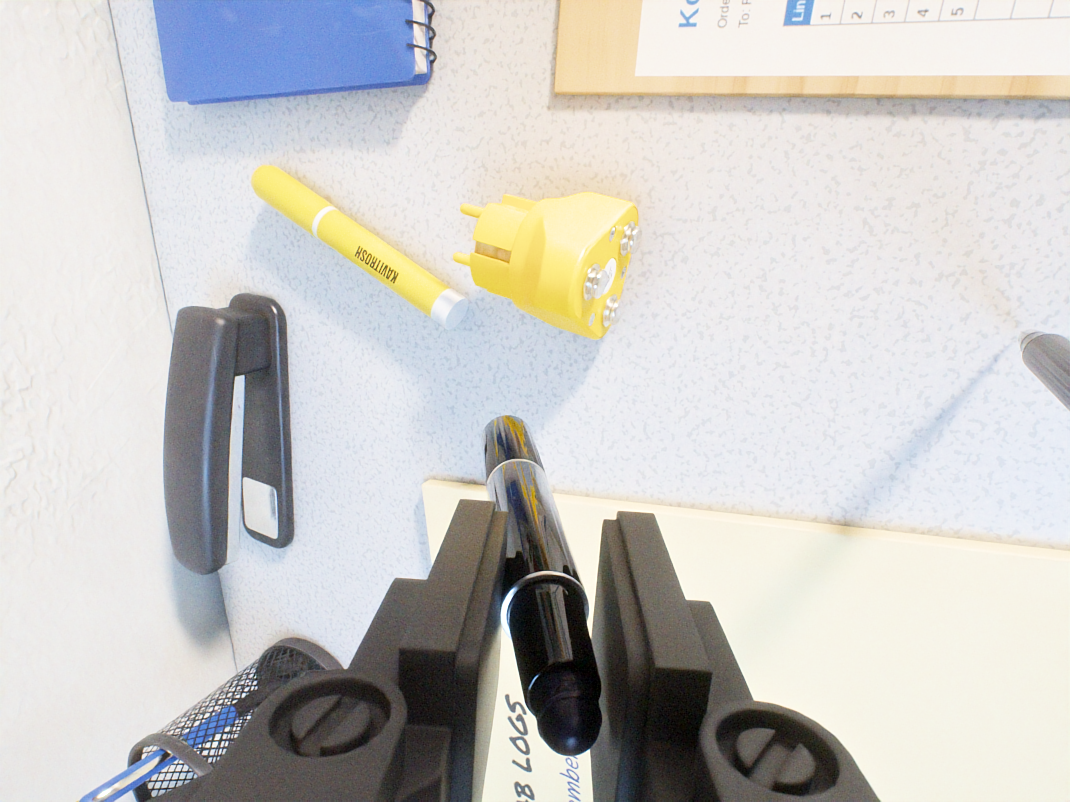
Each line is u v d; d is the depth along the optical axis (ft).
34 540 1.120
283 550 1.317
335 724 0.177
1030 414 0.703
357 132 0.973
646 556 0.260
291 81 0.952
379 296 1.038
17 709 1.123
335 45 0.904
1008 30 0.617
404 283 0.947
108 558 1.237
